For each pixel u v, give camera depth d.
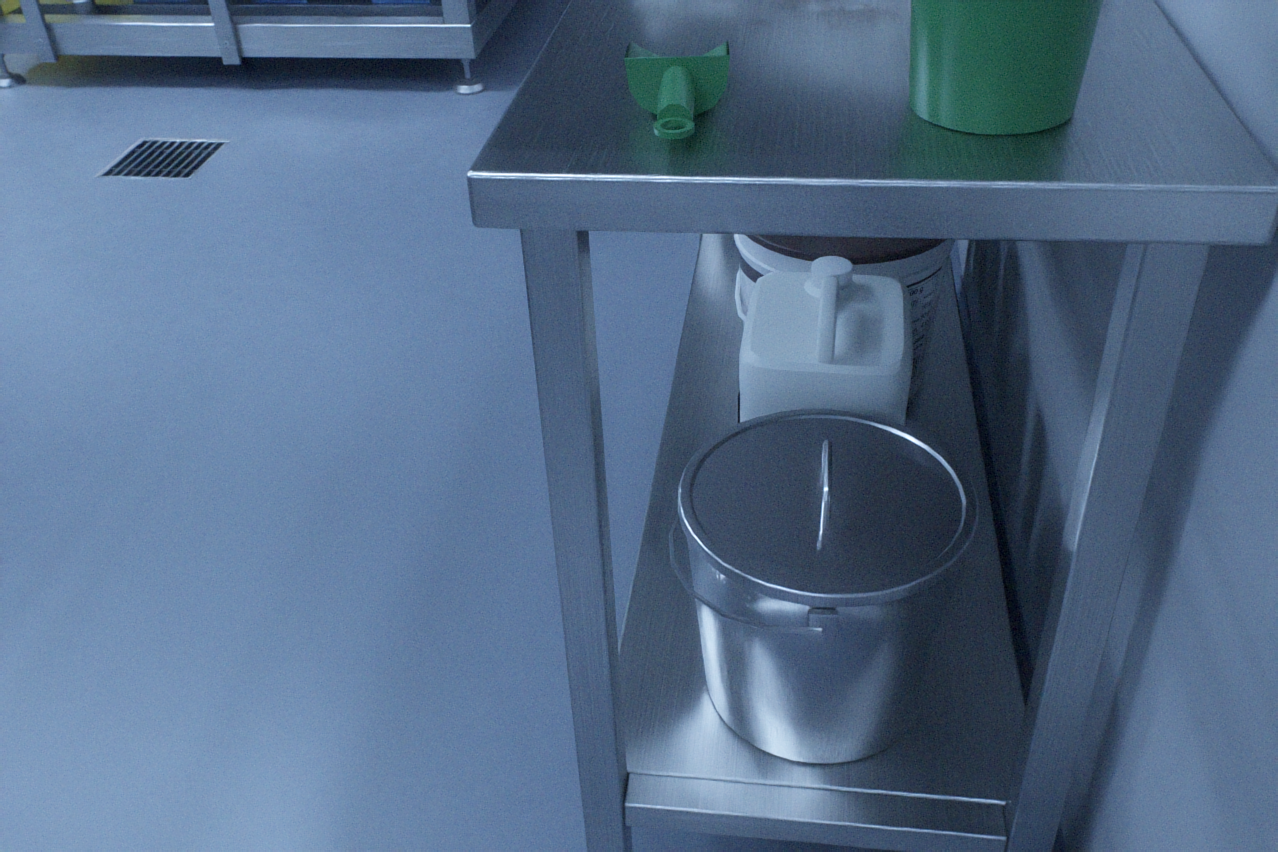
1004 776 1.156
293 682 1.559
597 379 0.897
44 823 1.397
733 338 1.832
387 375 2.155
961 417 1.640
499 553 1.749
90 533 1.824
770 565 1.045
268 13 3.424
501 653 1.586
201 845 1.363
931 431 1.617
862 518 1.092
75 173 2.964
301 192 2.822
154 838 1.373
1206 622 0.823
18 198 2.853
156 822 1.391
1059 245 1.352
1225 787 0.776
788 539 1.072
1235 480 0.781
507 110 0.837
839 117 0.801
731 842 1.338
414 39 3.245
